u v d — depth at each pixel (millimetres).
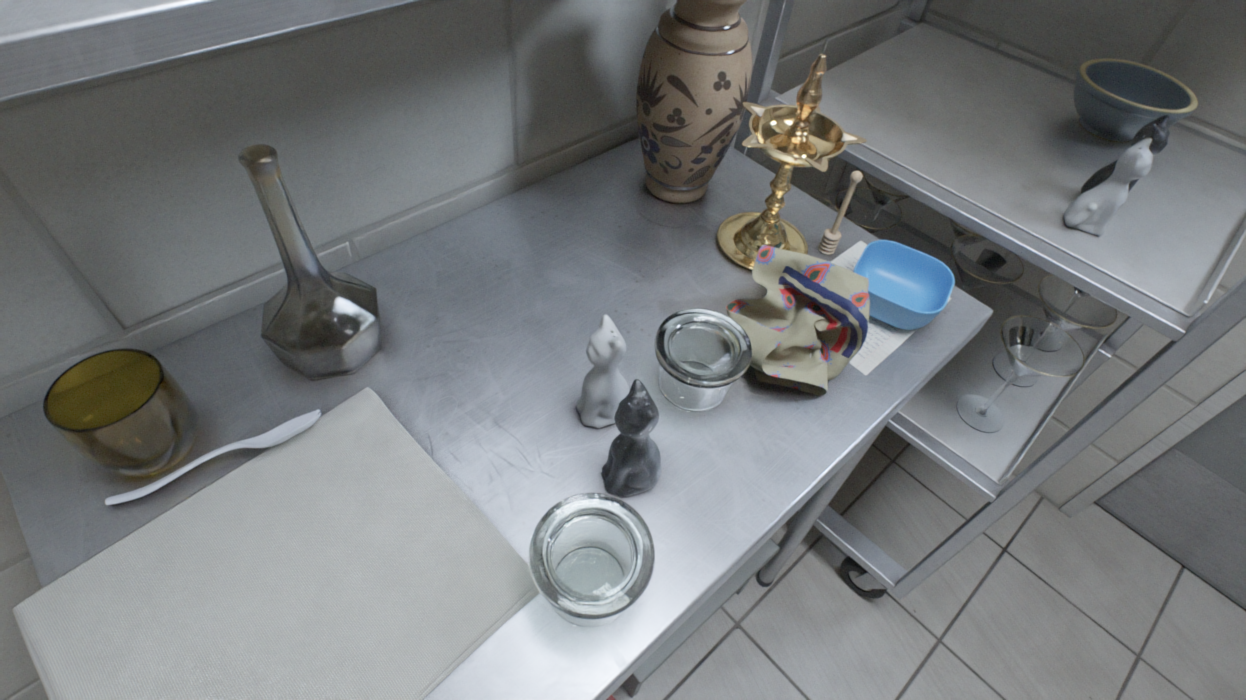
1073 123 940
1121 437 1350
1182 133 946
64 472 518
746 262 742
